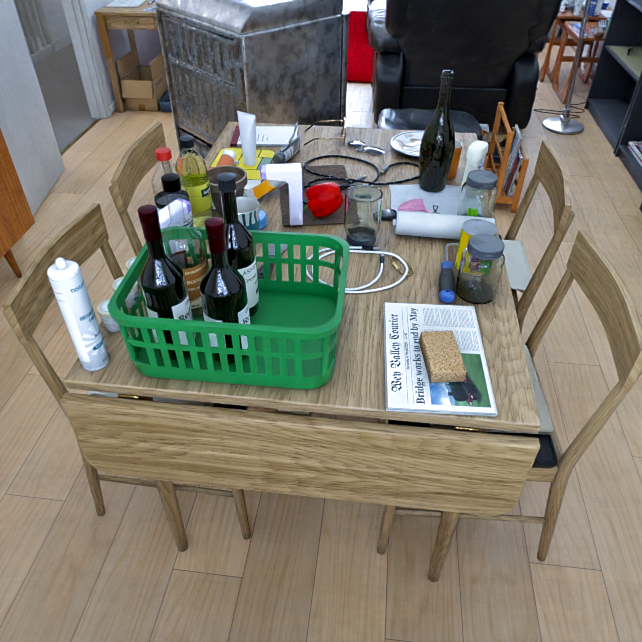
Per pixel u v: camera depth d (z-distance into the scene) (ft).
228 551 5.138
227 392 3.311
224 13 7.931
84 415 3.433
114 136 12.266
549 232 9.291
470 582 4.923
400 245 4.501
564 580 4.934
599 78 13.061
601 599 4.808
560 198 5.005
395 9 10.229
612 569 5.007
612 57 12.744
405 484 3.488
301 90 8.812
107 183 10.597
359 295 4.011
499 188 9.507
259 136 6.068
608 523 5.345
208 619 4.688
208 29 8.355
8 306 3.689
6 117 8.794
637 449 5.994
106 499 5.540
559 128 12.413
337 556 5.103
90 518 5.384
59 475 5.747
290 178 4.384
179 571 4.996
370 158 5.719
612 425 6.240
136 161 5.611
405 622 4.671
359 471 3.459
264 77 8.243
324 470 3.496
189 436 3.440
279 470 3.555
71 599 4.807
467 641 4.559
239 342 3.112
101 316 3.597
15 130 9.074
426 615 4.713
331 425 3.236
